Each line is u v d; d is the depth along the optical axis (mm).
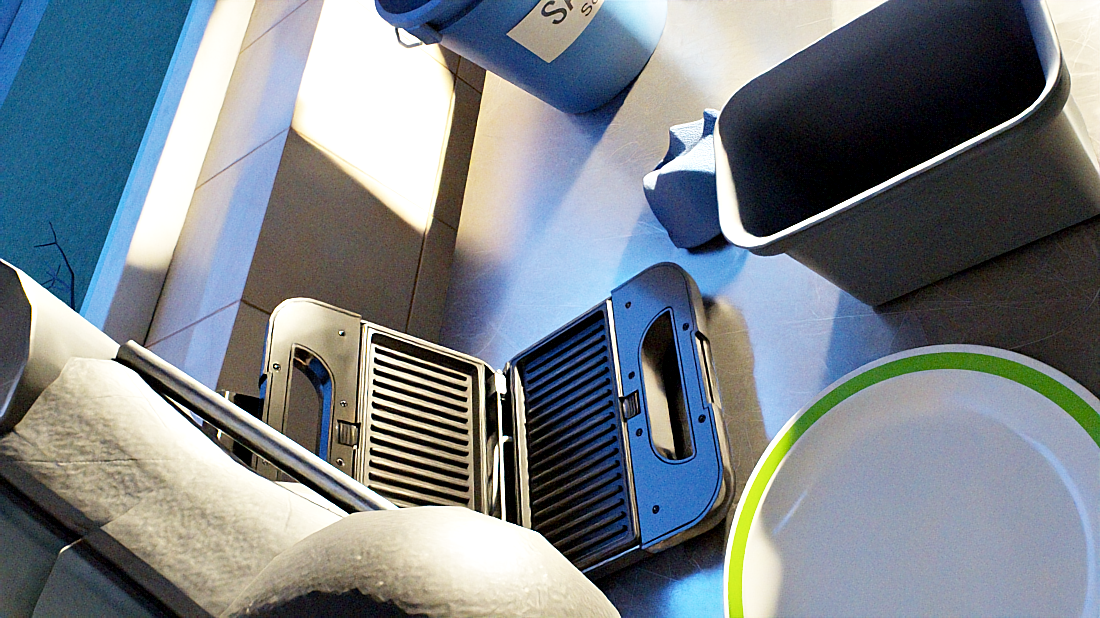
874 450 669
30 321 69
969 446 626
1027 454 599
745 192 673
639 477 756
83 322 77
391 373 854
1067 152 582
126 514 62
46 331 70
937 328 683
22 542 60
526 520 822
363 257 1171
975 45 639
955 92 667
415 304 1211
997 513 597
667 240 901
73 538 60
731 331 806
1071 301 627
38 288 72
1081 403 574
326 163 1166
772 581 675
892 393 665
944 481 627
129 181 1459
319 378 822
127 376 73
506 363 920
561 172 1054
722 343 808
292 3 1305
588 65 1001
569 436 830
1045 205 624
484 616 51
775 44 909
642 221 934
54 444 66
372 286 1170
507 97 1190
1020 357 609
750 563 682
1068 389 582
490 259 1077
